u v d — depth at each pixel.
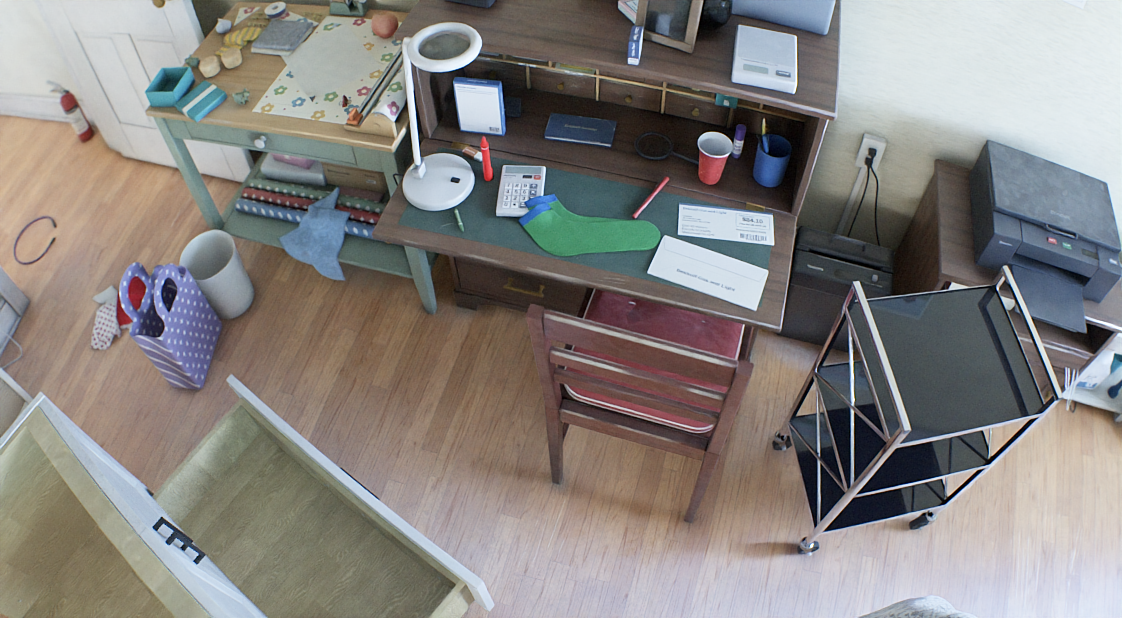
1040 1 1.501
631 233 1.692
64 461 1.312
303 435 2.259
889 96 1.931
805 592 1.982
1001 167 1.772
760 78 1.438
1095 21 1.467
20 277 2.620
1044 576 1.943
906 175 2.139
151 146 2.798
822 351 1.742
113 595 1.587
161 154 2.824
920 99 1.899
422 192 1.746
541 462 2.210
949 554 2.010
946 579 1.971
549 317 1.396
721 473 2.180
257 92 1.972
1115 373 2.240
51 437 1.339
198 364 2.312
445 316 2.477
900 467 1.679
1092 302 1.731
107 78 2.499
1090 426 2.200
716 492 2.150
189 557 1.401
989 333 1.544
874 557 2.023
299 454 1.876
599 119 1.877
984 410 1.446
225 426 1.934
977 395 1.465
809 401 2.294
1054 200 1.716
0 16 2.594
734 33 1.557
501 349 2.410
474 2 1.609
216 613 1.169
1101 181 1.761
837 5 1.631
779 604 1.968
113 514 1.257
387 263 2.356
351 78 1.978
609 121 1.873
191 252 2.372
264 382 2.357
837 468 1.976
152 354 2.161
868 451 1.704
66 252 2.678
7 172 2.970
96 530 1.676
